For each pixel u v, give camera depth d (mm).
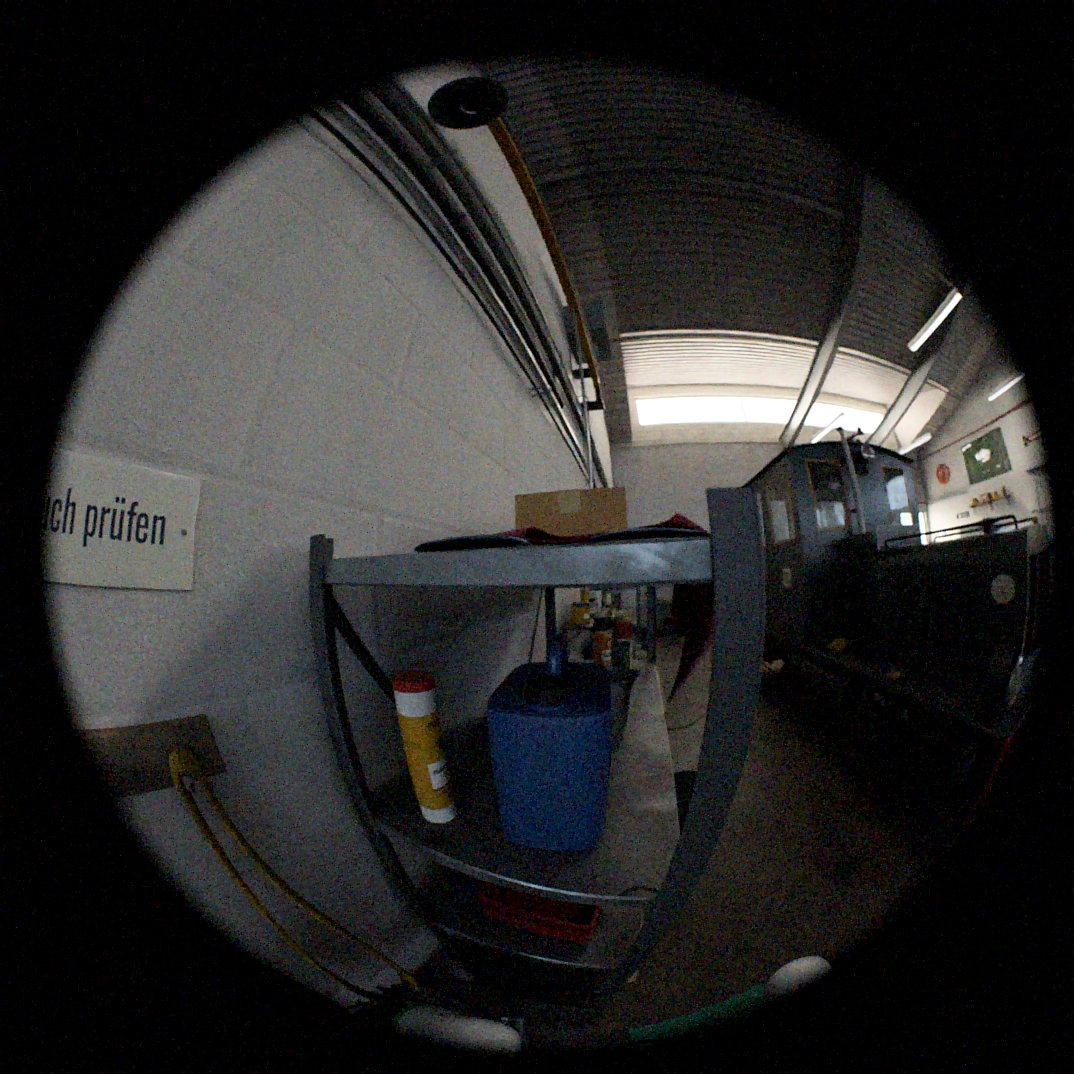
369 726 359
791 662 2054
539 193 670
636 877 173
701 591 309
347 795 270
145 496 79
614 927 217
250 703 185
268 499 243
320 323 259
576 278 3498
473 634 712
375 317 363
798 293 2494
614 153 1125
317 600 268
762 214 1372
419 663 507
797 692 2352
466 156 392
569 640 1743
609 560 183
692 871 129
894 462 1535
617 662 844
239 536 205
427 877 331
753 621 148
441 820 271
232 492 192
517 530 327
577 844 229
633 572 178
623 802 321
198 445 138
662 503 7460
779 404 6544
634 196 1842
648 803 309
